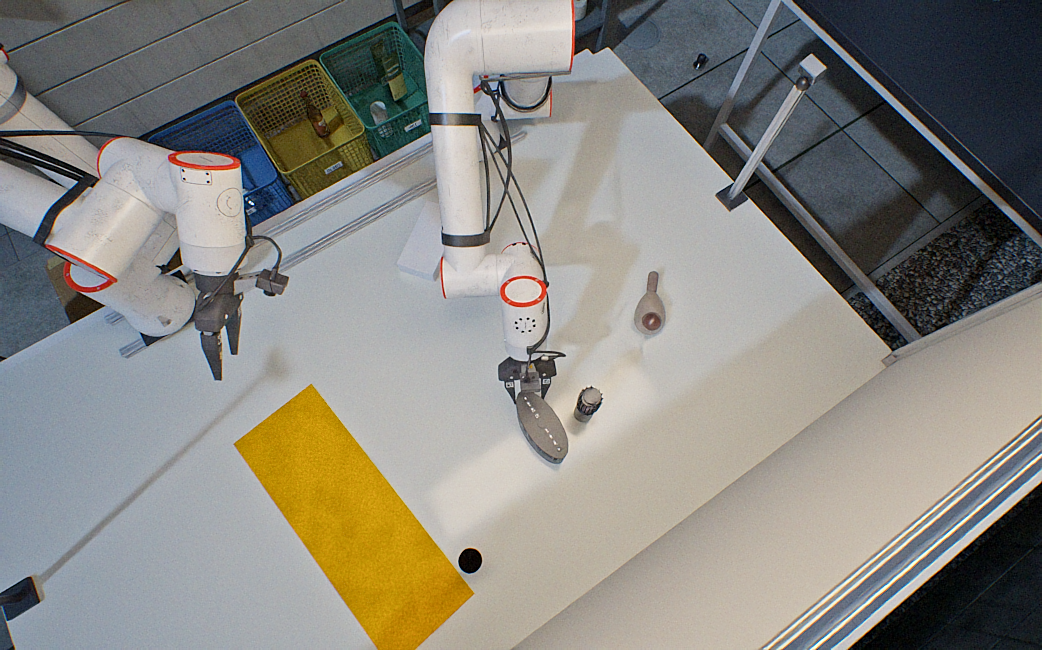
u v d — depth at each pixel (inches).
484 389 48.15
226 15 76.33
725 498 41.22
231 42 79.71
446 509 44.90
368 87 95.71
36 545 44.11
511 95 45.65
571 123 57.35
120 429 47.12
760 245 52.64
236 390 48.19
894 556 14.62
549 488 45.41
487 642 41.75
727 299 50.84
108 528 44.51
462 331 49.91
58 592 42.98
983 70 59.49
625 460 46.12
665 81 100.74
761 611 18.73
